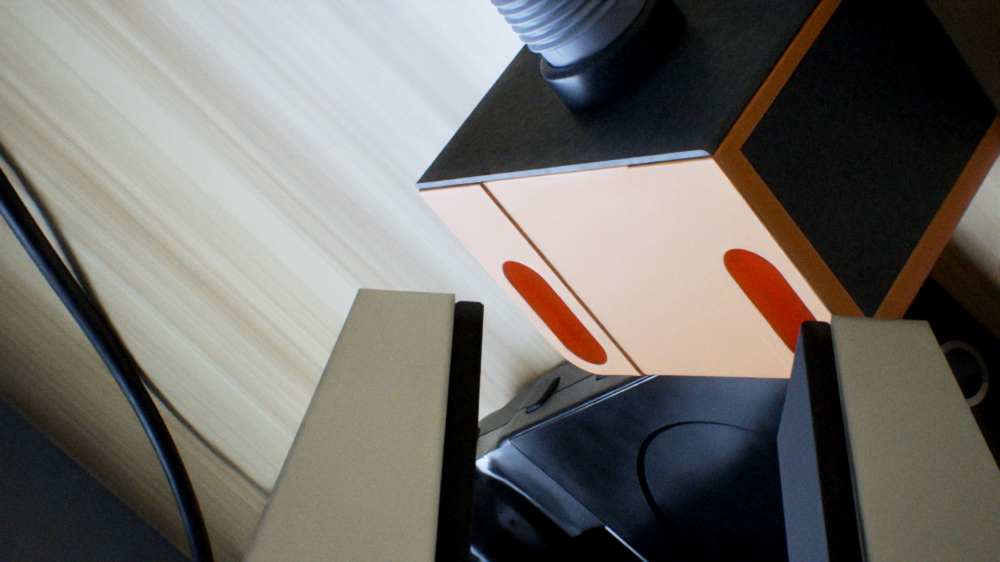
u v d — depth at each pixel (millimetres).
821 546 114
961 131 154
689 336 161
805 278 143
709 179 140
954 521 112
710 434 205
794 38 143
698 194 142
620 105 152
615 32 152
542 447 231
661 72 152
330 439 115
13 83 282
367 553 108
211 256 289
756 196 140
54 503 459
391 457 114
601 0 150
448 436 117
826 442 118
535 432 229
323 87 224
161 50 243
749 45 145
